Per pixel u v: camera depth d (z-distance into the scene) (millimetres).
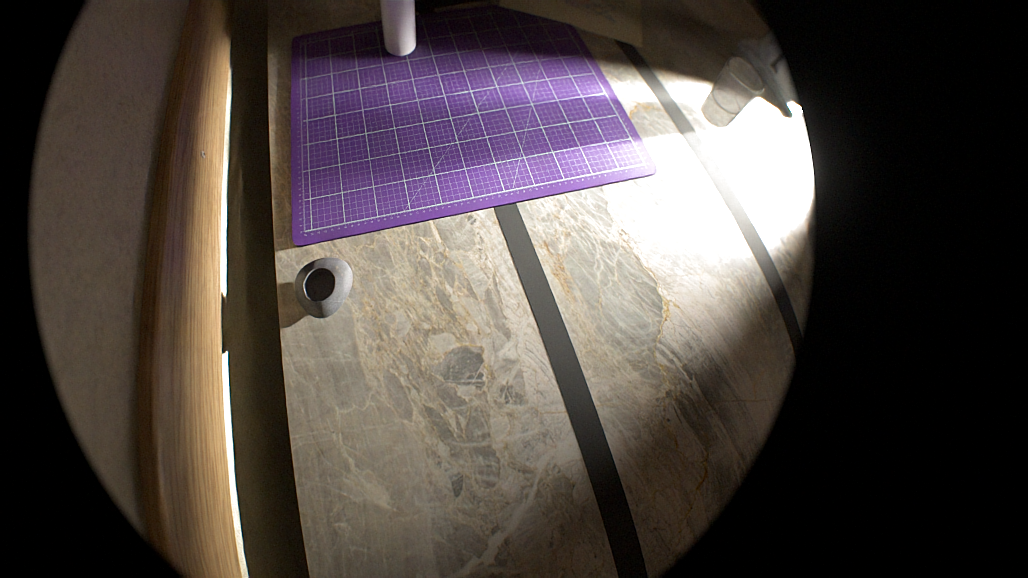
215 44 555
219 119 525
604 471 371
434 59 657
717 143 570
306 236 503
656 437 383
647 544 332
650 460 372
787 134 584
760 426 373
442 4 739
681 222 504
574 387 412
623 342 433
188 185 396
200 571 238
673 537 331
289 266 487
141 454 244
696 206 516
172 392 288
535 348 434
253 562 357
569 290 465
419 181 539
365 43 682
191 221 388
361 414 406
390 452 388
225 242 513
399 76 639
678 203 519
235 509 362
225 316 464
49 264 201
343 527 354
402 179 542
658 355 424
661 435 383
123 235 295
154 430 253
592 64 648
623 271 474
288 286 475
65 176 231
